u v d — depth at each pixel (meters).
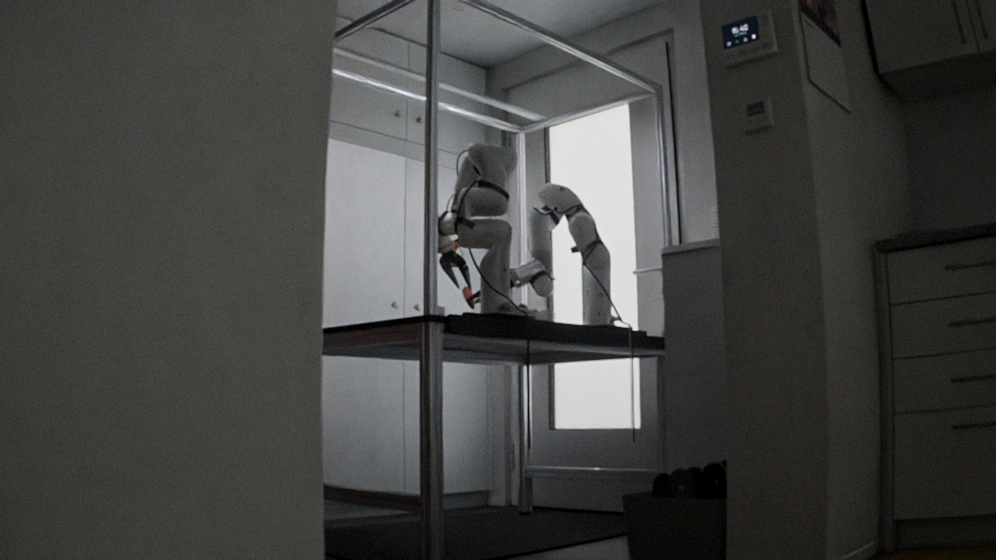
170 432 0.819
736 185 2.244
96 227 0.786
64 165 0.764
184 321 0.848
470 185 2.971
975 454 2.018
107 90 0.805
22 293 0.718
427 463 2.332
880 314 2.313
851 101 2.405
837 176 2.210
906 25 2.524
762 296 2.154
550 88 4.192
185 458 0.827
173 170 0.857
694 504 2.239
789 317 2.091
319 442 0.950
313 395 0.953
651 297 3.634
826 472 1.961
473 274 4.228
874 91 2.614
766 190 2.176
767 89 2.199
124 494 0.770
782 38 2.175
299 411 0.937
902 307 2.245
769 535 2.046
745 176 2.226
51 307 0.740
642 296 3.668
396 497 2.410
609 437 3.705
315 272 0.977
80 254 0.770
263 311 0.920
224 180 0.902
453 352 3.452
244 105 0.930
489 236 2.685
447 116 4.229
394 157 3.949
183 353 0.842
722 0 2.325
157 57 0.852
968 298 2.096
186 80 0.877
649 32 3.757
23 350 0.712
